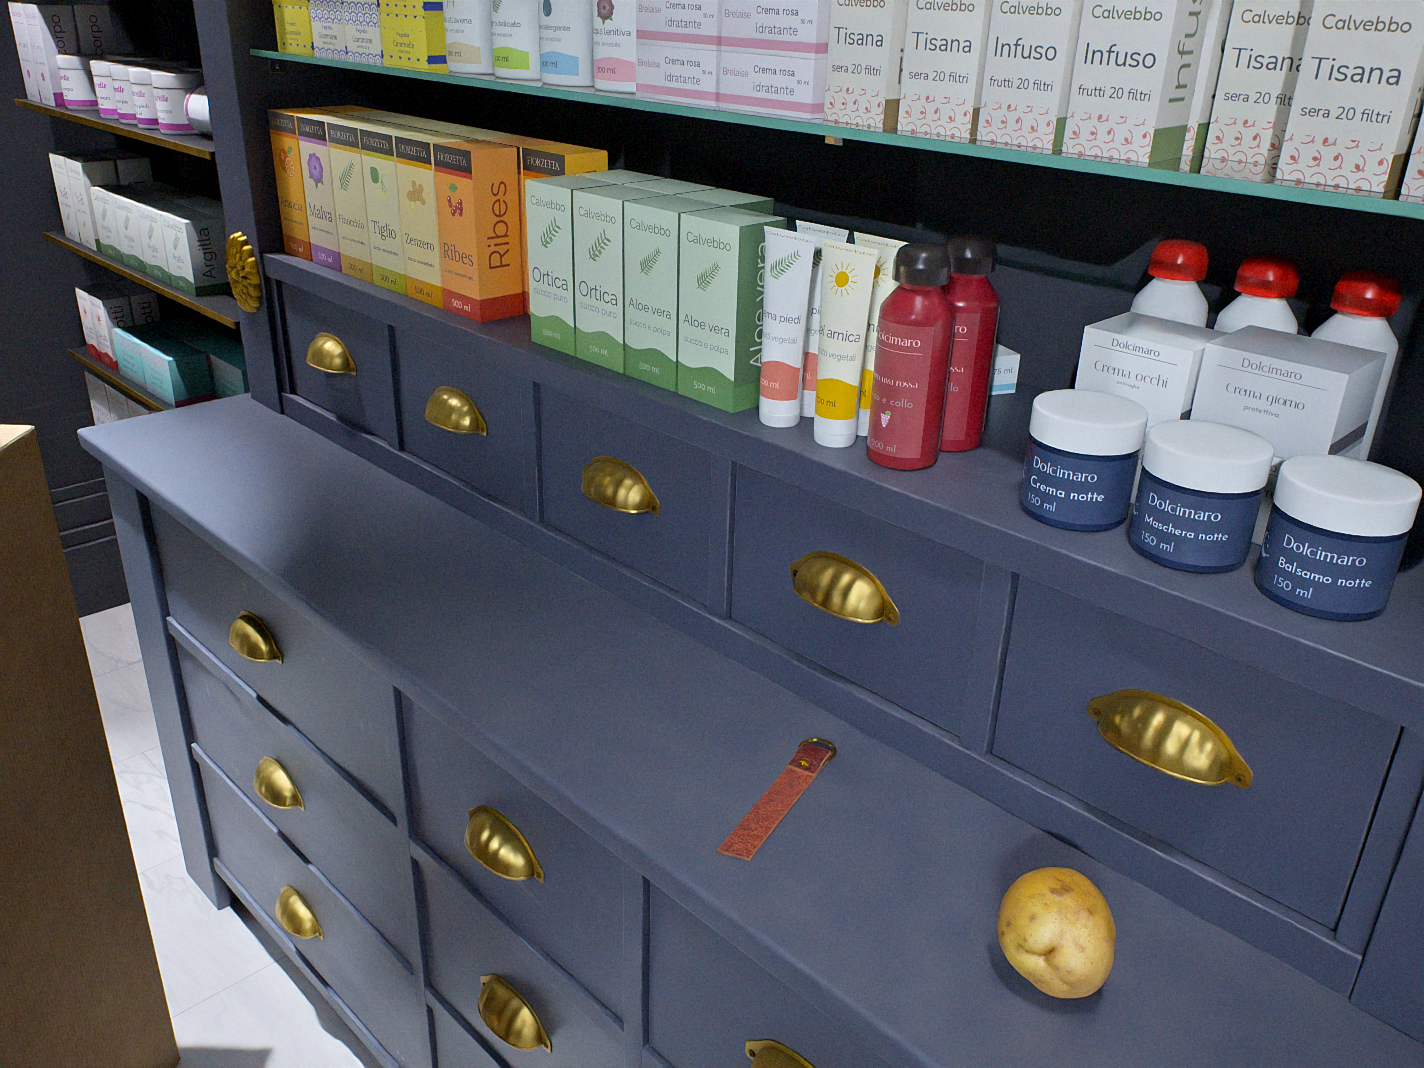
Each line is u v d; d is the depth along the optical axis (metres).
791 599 1.040
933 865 0.860
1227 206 0.969
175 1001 1.698
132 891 1.458
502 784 1.062
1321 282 0.934
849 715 1.014
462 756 1.104
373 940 1.405
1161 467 0.777
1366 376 0.786
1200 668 0.775
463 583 1.234
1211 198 0.976
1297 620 0.732
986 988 0.756
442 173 1.270
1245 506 0.768
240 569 1.388
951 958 0.778
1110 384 0.877
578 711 1.026
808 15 0.883
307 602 1.193
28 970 1.238
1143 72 0.719
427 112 1.687
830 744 0.983
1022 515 0.866
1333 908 0.756
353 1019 1.549
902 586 0.942
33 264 2.417
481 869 1.144
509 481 1.318
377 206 1.386
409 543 1.317
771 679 1.075
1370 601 0.726
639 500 1.138
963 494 0.899
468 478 1.381
